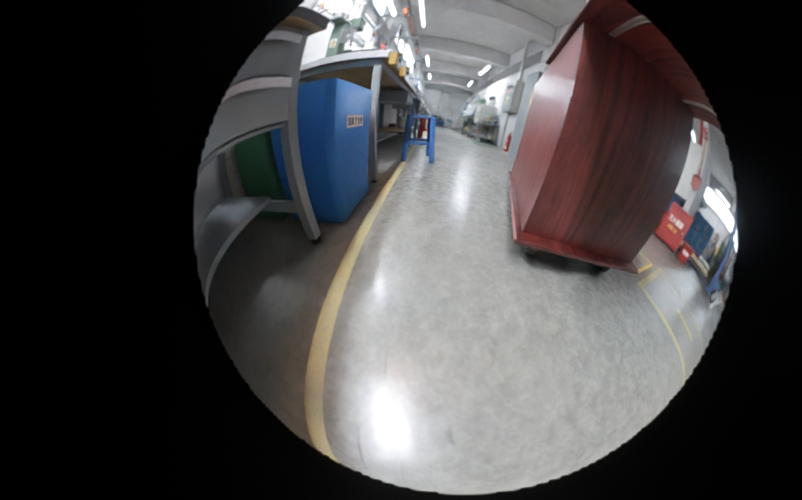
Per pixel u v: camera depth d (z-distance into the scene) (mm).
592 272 612
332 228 543
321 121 342
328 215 543
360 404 155
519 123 2672
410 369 254
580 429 117
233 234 150
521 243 478
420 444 115
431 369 264
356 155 607
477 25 2305
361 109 532
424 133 4287
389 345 286
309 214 401
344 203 566
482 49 3496
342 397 151
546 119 485
